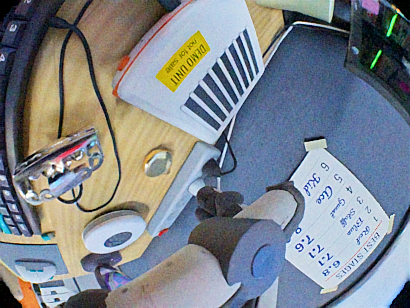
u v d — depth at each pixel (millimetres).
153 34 72
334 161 178
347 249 124
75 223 135
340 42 158
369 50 54
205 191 104
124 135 142
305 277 159
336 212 161
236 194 95
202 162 243
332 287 106
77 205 125
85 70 74
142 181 208
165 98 100
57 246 108
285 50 243
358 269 85
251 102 281
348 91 165
